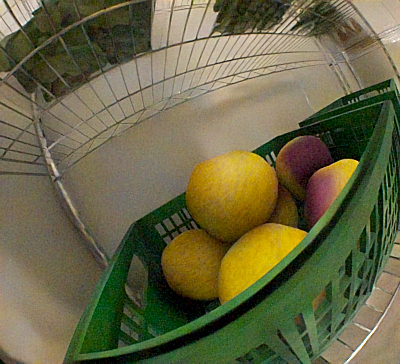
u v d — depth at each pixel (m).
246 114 0.456
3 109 0.153
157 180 0.395
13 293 0.070
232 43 0.450
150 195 0.390
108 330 0.058
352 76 0.711
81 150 0.344
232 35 0.209
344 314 0.064
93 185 0.354
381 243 0.065
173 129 0.404
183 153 0.410
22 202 0.183
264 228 0.149
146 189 0.388
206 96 0.425
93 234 0.321
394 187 0.084
